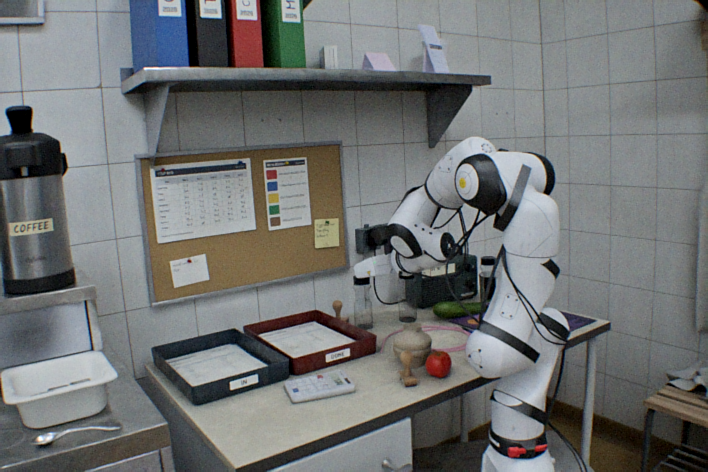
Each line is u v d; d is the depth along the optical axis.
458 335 1.605
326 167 1.812
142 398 0.937
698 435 1.990
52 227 1.098
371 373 1.377
